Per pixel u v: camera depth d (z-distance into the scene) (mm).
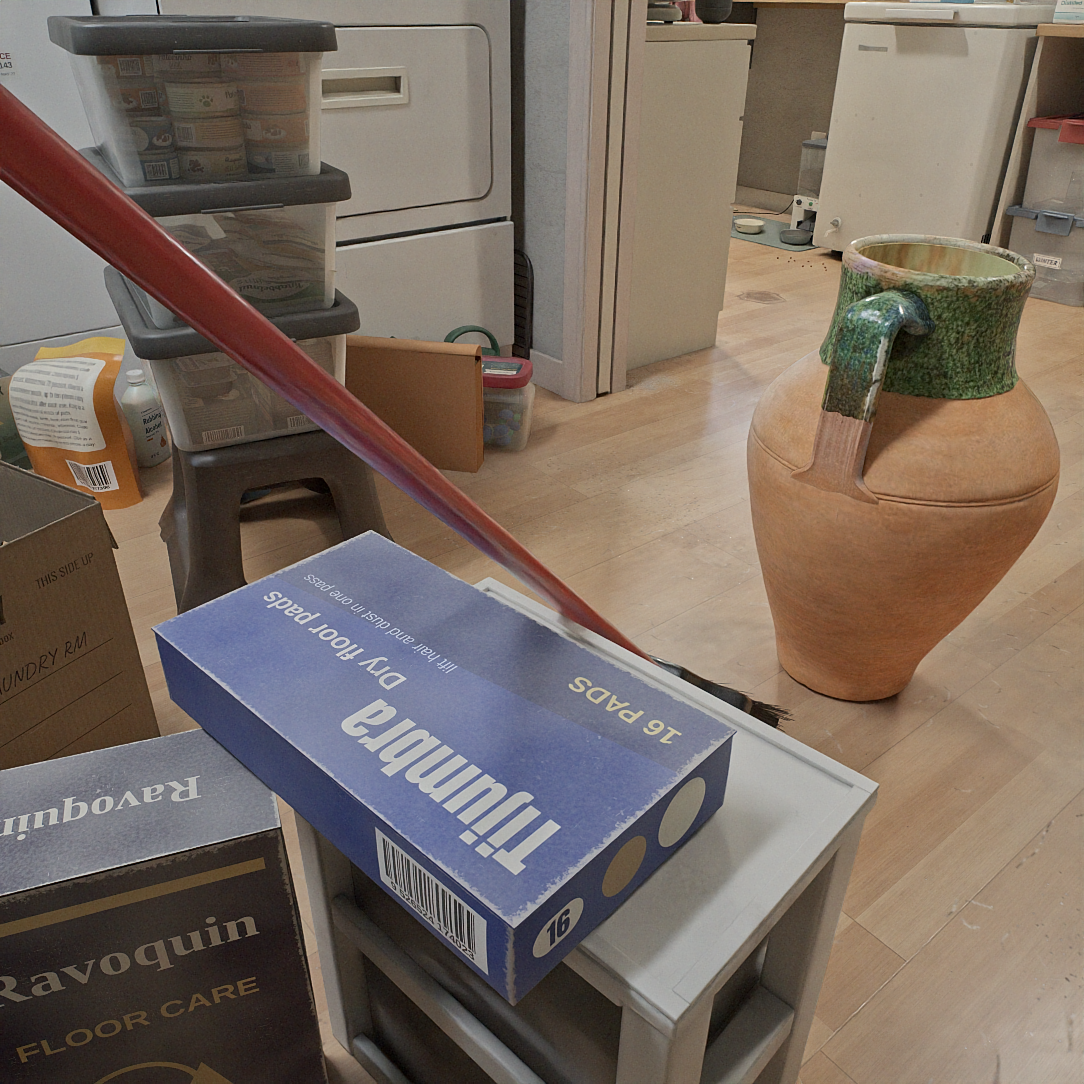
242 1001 643
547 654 621
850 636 1211
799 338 2726
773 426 1155
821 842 565
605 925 518
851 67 3239
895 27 3079
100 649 1099
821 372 1138
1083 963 962
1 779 608
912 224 3246
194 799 595
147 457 1930
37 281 1899
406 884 504
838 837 576
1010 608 1525
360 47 1798
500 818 497
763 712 1162
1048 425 1109
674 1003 474
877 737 1256
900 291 1019
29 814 583
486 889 458
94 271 1959
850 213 3416
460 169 2042
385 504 1814
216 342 361
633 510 1803
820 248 3714
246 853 579
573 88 1950
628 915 524
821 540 1125
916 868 1066
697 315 2564
